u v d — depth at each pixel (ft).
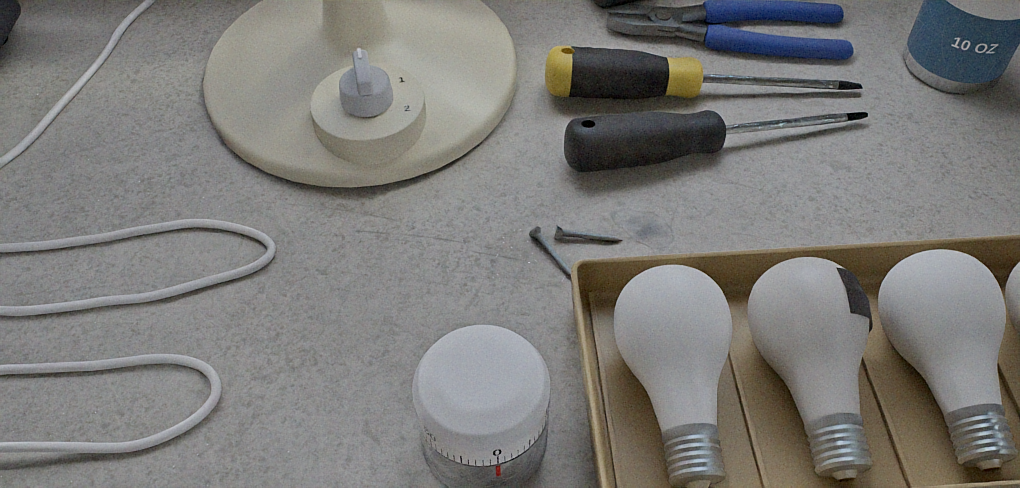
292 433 1.440
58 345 1.543
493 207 1.754
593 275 1.571
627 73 1.887
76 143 1.858
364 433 1.441
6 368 1.495
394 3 1.995
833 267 1.420
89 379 1.500
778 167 1.830
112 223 1.720
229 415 1.460
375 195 1.772
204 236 1.701
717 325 1.375
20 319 1.577
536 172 1.816
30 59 2.029
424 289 1.626
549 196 1.774
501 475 1.318
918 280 1.422
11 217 1.728
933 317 1.394
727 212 1.751
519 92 1.971
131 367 1.516
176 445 1.425
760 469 1.381
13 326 1.567
